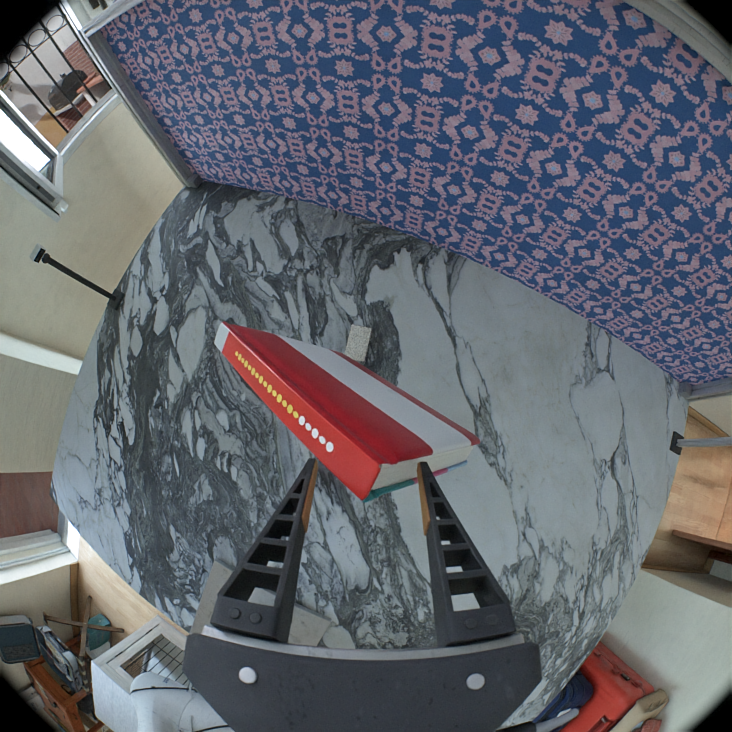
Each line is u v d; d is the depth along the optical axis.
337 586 0.594
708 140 0.145
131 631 1.134
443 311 0.712
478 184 0.493
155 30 0.235
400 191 0.609
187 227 0.793
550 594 0.564
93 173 0.810
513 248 0.616
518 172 0.421
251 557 0.103
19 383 0.614
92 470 0.651
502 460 0.642
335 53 0.311
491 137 0.380
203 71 0.371
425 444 0.179
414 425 0.205
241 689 0.050
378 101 0.393
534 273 0.657
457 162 0.465
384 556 0.607
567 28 0.148
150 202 1.242
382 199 0.660
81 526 0.613
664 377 0.661
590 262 0.518
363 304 0.720
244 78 0.390
